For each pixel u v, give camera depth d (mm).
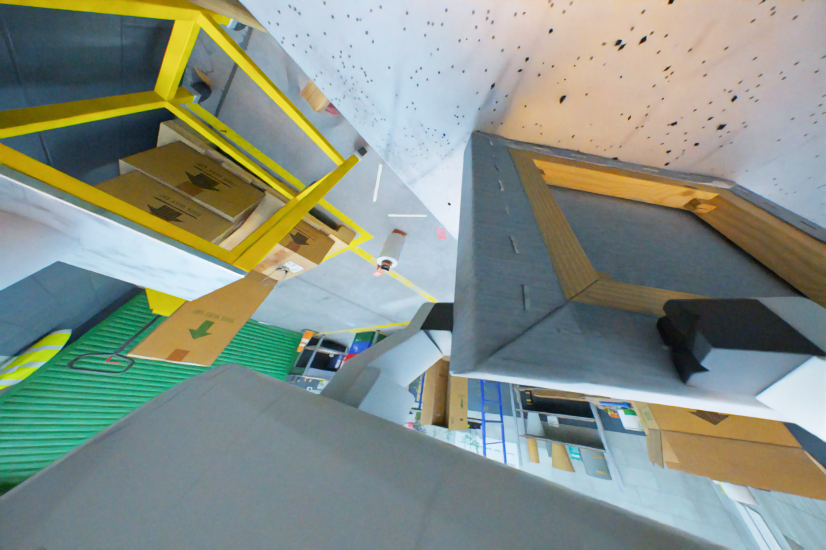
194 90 672
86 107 486
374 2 105
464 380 2427
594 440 3074
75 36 431
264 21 114
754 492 1459
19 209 280
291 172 960
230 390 54
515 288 54
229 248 1382
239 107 752
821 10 92
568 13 101
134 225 296
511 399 3605
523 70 119
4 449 1843
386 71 126
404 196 1002
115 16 450
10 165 234
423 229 1181
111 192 604
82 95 526
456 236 243
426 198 202
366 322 2888
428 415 2192
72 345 2205
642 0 95
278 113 754
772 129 129
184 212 720
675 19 99
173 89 592
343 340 4142
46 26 392
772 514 1341
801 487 556
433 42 114
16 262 290
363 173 922
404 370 64
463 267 66
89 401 2205
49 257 317
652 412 786
